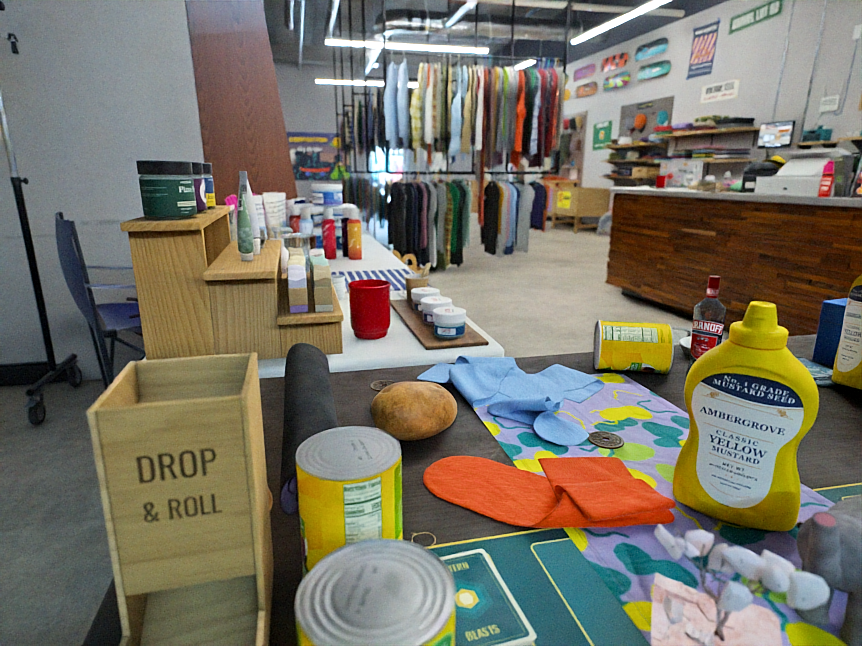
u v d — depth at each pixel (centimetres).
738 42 660.0
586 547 44.7
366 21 1136.7
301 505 38.5
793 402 43.6
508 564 42.8
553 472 55.0
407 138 554.2
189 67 255.4
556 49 1096.5
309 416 55.5
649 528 47.1
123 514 30.8
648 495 49.4
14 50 224.8
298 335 89.2
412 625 24.6
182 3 248.6
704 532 32.1
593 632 36.7
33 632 128.9
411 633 24.1
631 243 443.1
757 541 45.7
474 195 727.9
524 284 517.3
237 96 263.6
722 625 32.4
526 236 583.1
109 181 259.7
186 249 82.0
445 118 526.8
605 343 80.7
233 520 32.4
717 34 690.6
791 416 43.9
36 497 180.8
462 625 35.7
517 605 37.4
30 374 273.0
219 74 259.6
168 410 29.9
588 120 993.2
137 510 30.9
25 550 156.1
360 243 187.3
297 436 51.9
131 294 274.4
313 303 94.8
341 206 213.1
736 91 665.6
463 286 507.9
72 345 274.2
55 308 268.2
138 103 254.4
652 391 76.5
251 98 265.2
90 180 257.8
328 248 187.5
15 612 134.7
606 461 57.3
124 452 29.9
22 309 265.1
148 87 253.7
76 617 132.9
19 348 269.1
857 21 526.4
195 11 251.2
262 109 267.5
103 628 37.2
